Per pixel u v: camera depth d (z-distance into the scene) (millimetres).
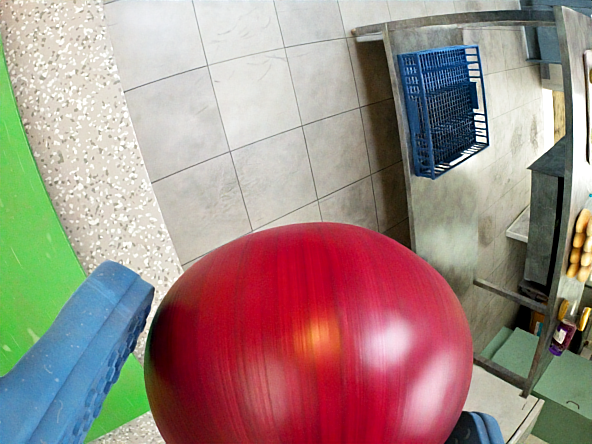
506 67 2149
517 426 2111
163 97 1059
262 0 1136
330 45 1339
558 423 2194
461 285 1978
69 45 184
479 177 2187
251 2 1117
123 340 54
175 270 270
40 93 183
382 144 1622
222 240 1307
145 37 966
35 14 162
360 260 59
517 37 2192
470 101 1599
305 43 1278
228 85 1167
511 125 2333
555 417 2215
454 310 63
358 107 1493
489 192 2315
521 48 2254
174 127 1107
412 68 1327
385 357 50
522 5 2124
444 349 56
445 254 1782
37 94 182
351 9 1345
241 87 1195
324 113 1408
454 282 1917
